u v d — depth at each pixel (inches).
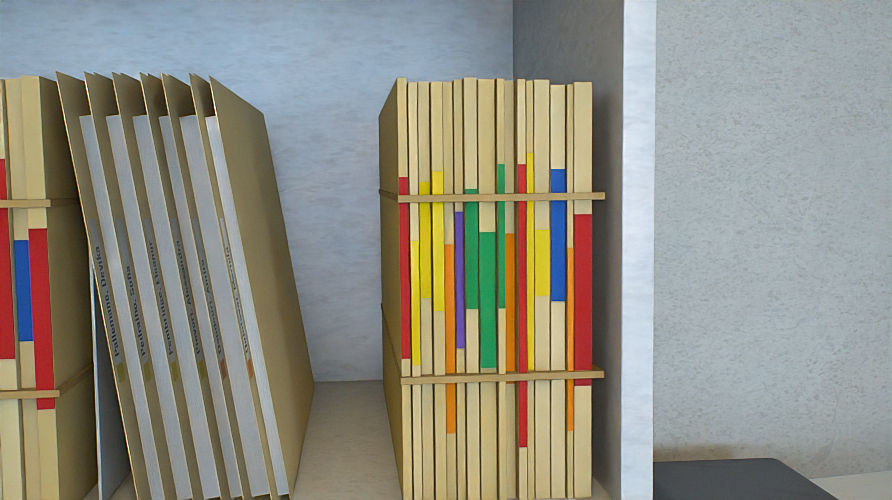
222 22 30.34
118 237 18.30
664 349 33.14
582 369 19.65
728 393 33.52
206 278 18.84
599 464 20.97
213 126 19.07
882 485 30.01
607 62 19.65
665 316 33.03
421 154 18.99
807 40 32.69
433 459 19.58
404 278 19.02
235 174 20.12
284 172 30.95
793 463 33.99
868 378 34.00
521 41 29.71
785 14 32.53
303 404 25.90
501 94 18.87
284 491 19.87
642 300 18.96
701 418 33.50
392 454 23.20
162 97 19.71
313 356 31.58
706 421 33.52
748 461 31.23
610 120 19.50
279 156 30.89
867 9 32.81
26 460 18.81
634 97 18.58
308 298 31.39
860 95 33.05
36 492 18.88
